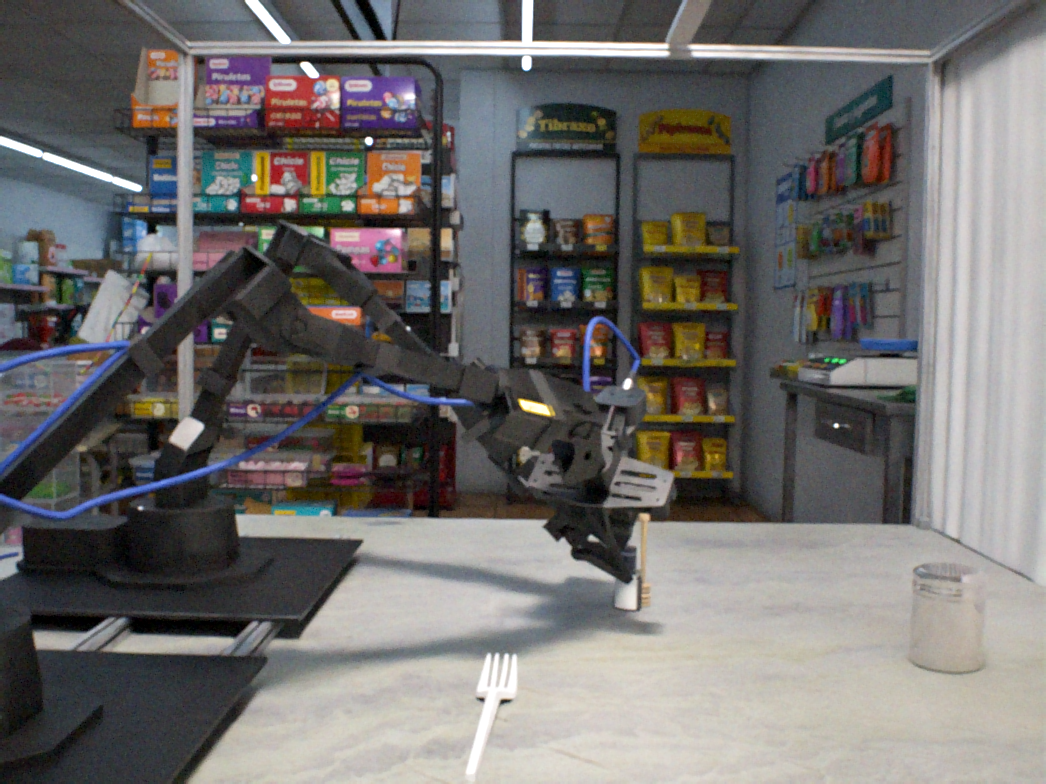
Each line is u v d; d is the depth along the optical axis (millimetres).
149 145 3042
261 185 2946
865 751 757
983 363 1460
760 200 5684
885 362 2964
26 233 10772
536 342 5835
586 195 6012
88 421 718
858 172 3723
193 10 4858
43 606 1022
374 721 809
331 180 2944
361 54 1614
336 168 2941
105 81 6303
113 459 3219
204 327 2826
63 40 5360
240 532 1539
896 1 3576
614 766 730
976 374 1478
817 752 756
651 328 5818
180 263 1637
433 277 3148
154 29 1473
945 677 922
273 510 2868
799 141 4876
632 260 5990
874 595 1215
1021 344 1339
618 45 1603
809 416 4665
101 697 776
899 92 3553
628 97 5973
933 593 936
